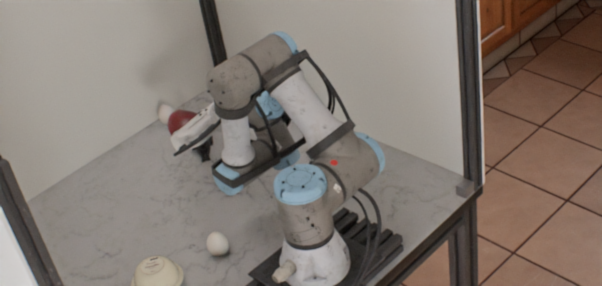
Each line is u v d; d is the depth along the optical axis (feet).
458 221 5.459
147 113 6.625
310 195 4.342
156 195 5.849
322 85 6.206
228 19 6.667
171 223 5.556
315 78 6.224
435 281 8.555
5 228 2.811
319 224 4.468
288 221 4.458
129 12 6.183
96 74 6.128
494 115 11.001
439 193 5.457
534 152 10.188
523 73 11.802
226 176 4.896
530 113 10.924
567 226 8.965
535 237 8.896
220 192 5.784
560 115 10.789
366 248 4.617
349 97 6.043
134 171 6.141
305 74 6.290
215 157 6.159
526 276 8.416
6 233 2.834
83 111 6.140
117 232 5.544
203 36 6.824
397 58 5.454
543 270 8.451
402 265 4.995
